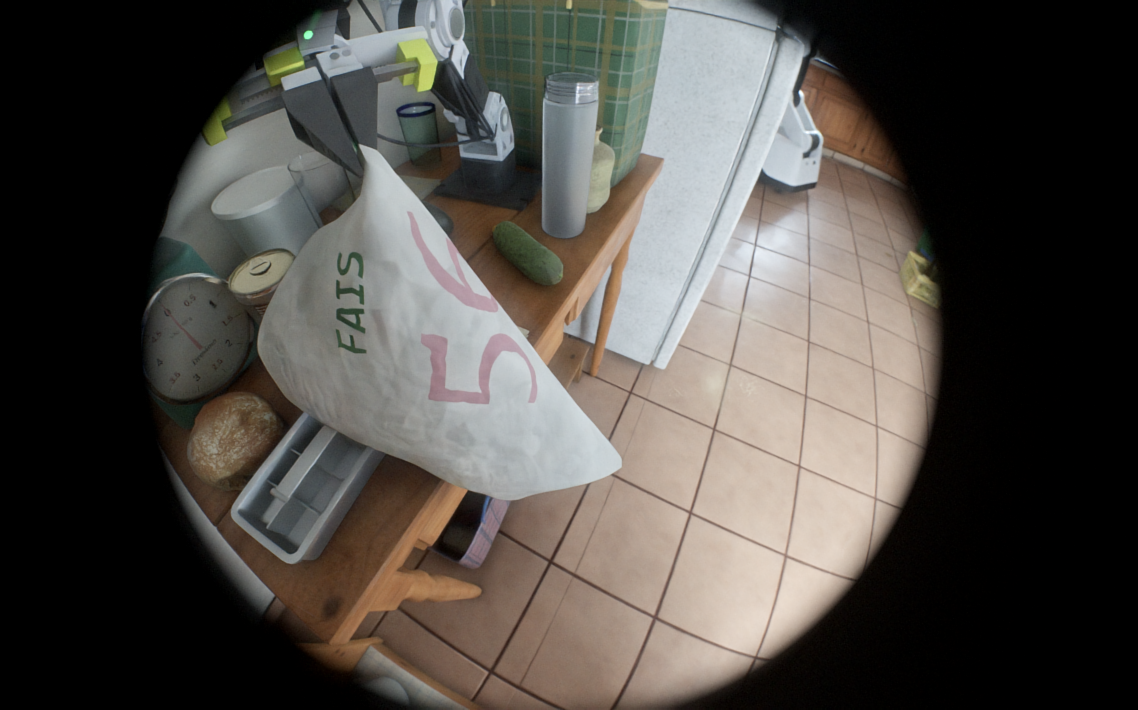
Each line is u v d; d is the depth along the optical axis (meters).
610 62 0.481
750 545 1.007
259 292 0.310
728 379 1.410
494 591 0.938
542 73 0.542
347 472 0.307
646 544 1.022
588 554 1.006
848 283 1.823
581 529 1.052
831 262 1.943
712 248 0.930
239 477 0.282
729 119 0.694
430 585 0.467
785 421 1.283
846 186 2.668
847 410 1.308
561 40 0.489
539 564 0.988
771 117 0.650
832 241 2.091
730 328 1.589
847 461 1.169
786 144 2.234
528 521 1.067
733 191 0.799
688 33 0.611
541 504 1.101
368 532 0.277
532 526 1.058
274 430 0.301
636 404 1.335
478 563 0.907
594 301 1.294
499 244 0.487
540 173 0.687
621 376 1.416
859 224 2.262
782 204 2.364
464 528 1.010
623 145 0.583
